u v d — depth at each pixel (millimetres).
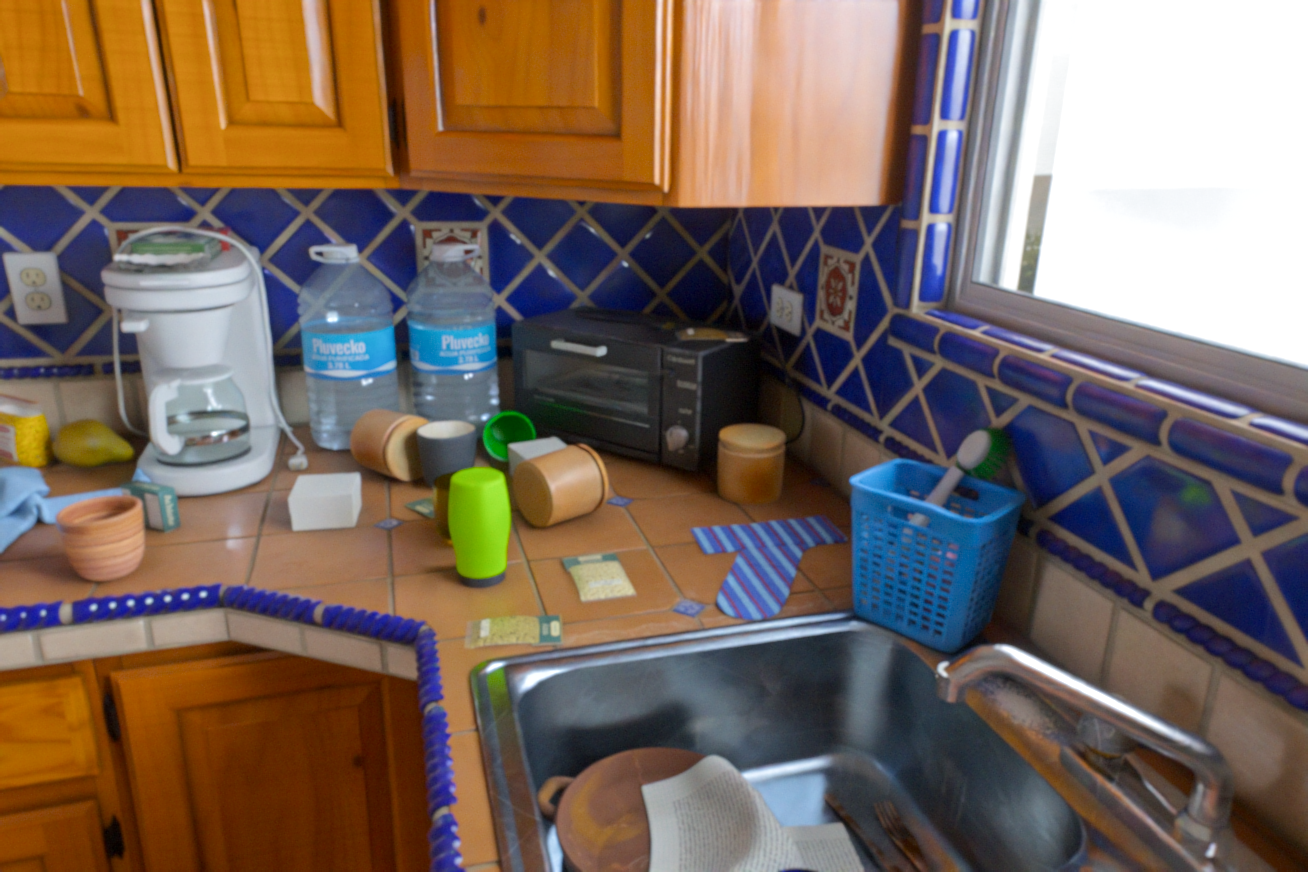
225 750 1207
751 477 1371
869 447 1344
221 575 1150
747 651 1016
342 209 1613
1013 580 1050
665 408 1476
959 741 930
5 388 1558
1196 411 802
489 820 754
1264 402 798
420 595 1107
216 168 1259
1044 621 1005
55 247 1515
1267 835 763
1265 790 766
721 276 1851
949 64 1115
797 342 1552
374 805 1300
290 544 1234
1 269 1503
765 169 1157
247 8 1209
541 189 1231
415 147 1286
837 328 1417
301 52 1241
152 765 1185
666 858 902
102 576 1117
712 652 1003
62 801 1190
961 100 1131
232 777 1222
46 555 1195
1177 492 824
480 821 753
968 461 1031
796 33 1115
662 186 1129
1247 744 778
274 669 1191
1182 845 714
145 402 1622
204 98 1226
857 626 1050
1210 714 813
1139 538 868
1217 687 803
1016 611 1049
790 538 1267
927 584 1001
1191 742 694
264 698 1206
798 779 1051
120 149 1218
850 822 980
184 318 1316
